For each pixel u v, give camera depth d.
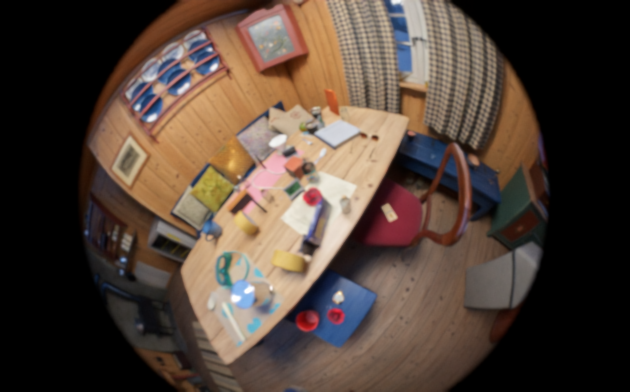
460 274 0.636
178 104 0.684
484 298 0.258
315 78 1.270
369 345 0.621
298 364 0.620
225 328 0.361
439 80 0.485
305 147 0.836
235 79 0.983
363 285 0.935
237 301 0.332
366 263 1.026
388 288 0.855
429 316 0.579
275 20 0.581
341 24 0.513
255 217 0.651
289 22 0.623
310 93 1.513
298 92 1.605
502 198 0.488
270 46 0.830
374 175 0.580
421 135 1.006
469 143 0.620
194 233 1.284
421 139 0.980
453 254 0.761
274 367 0.608
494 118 0.291
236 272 0.513
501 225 0.432
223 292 0.468
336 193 0.589
